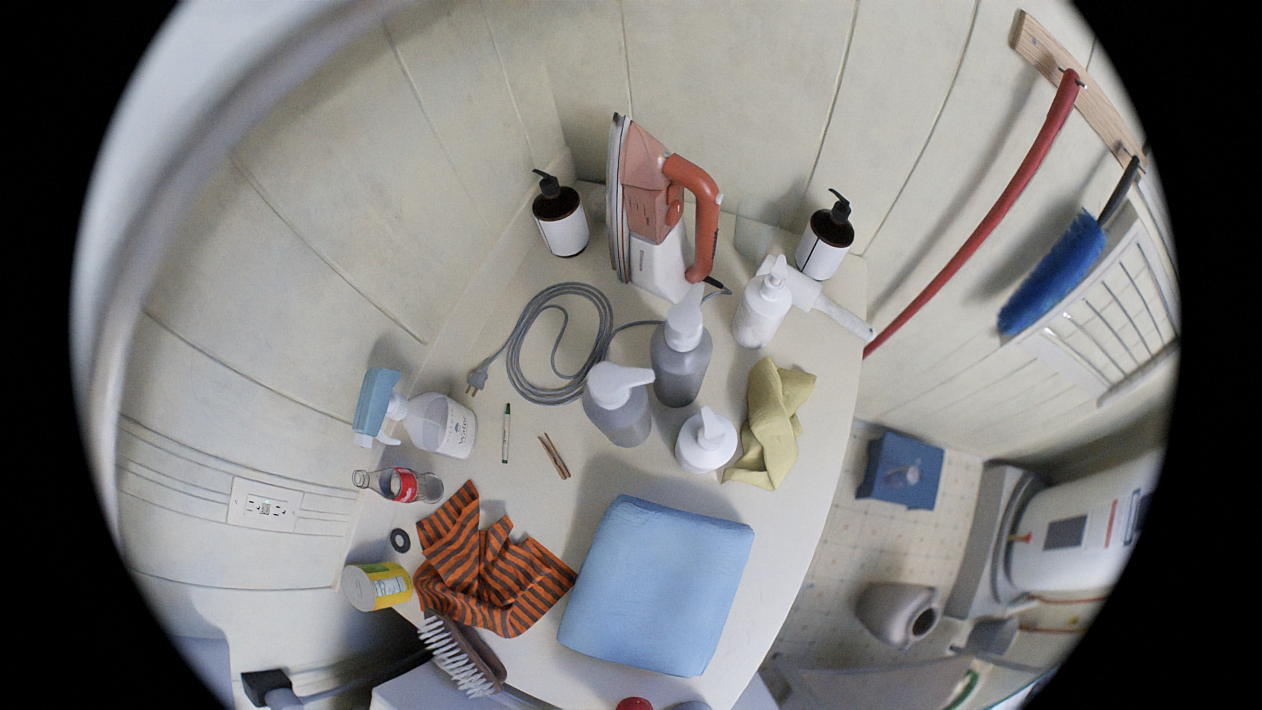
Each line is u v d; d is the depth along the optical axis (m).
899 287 0.604
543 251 0.650
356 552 0.367
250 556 0.183
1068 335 0.349
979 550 0.793
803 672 0.705
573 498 0.462
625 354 0.549
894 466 1.039
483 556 0.415
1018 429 0.735
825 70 0.334
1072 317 0.316
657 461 0.476
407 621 0.515
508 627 0.353
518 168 0.553
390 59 0.248
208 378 0.161
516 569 0.414
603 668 0.340
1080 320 0.298
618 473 0.473
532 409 0.524
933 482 0.972
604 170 0.689
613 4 0.356
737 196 0.617
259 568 0.192
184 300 0.126
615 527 0.388
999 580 0.616
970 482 1.048
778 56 0.349
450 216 0.451
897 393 0.961
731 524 0.393
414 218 0.390
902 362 0.811
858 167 0.441
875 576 0.979
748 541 0.368
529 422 0.515
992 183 0.303
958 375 0.720
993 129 0.238
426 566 0.418
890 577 0.958
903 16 0.203
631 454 0.484
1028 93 0.149
